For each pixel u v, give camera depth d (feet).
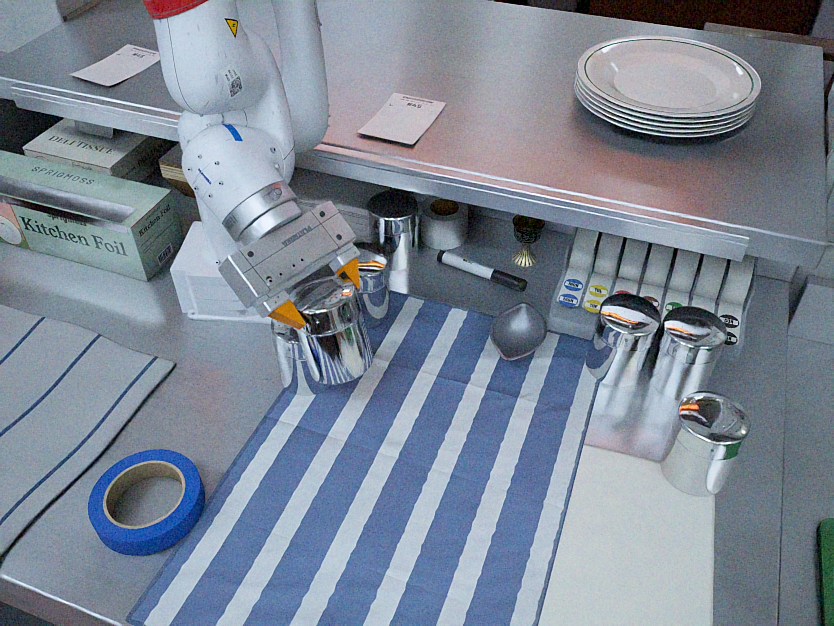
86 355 3.139
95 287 3.470
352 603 2.367
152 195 3.463
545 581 2.418
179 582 2.419
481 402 2.963
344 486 2.681
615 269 3.326
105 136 4.063
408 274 3.535
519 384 3.031
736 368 3.097
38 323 3.273
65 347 3.173
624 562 2.469
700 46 3.557
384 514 2.598
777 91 3.566
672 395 2.959
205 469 2.738
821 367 3.523
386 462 2.755
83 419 2.892
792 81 3.641
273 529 2.553
